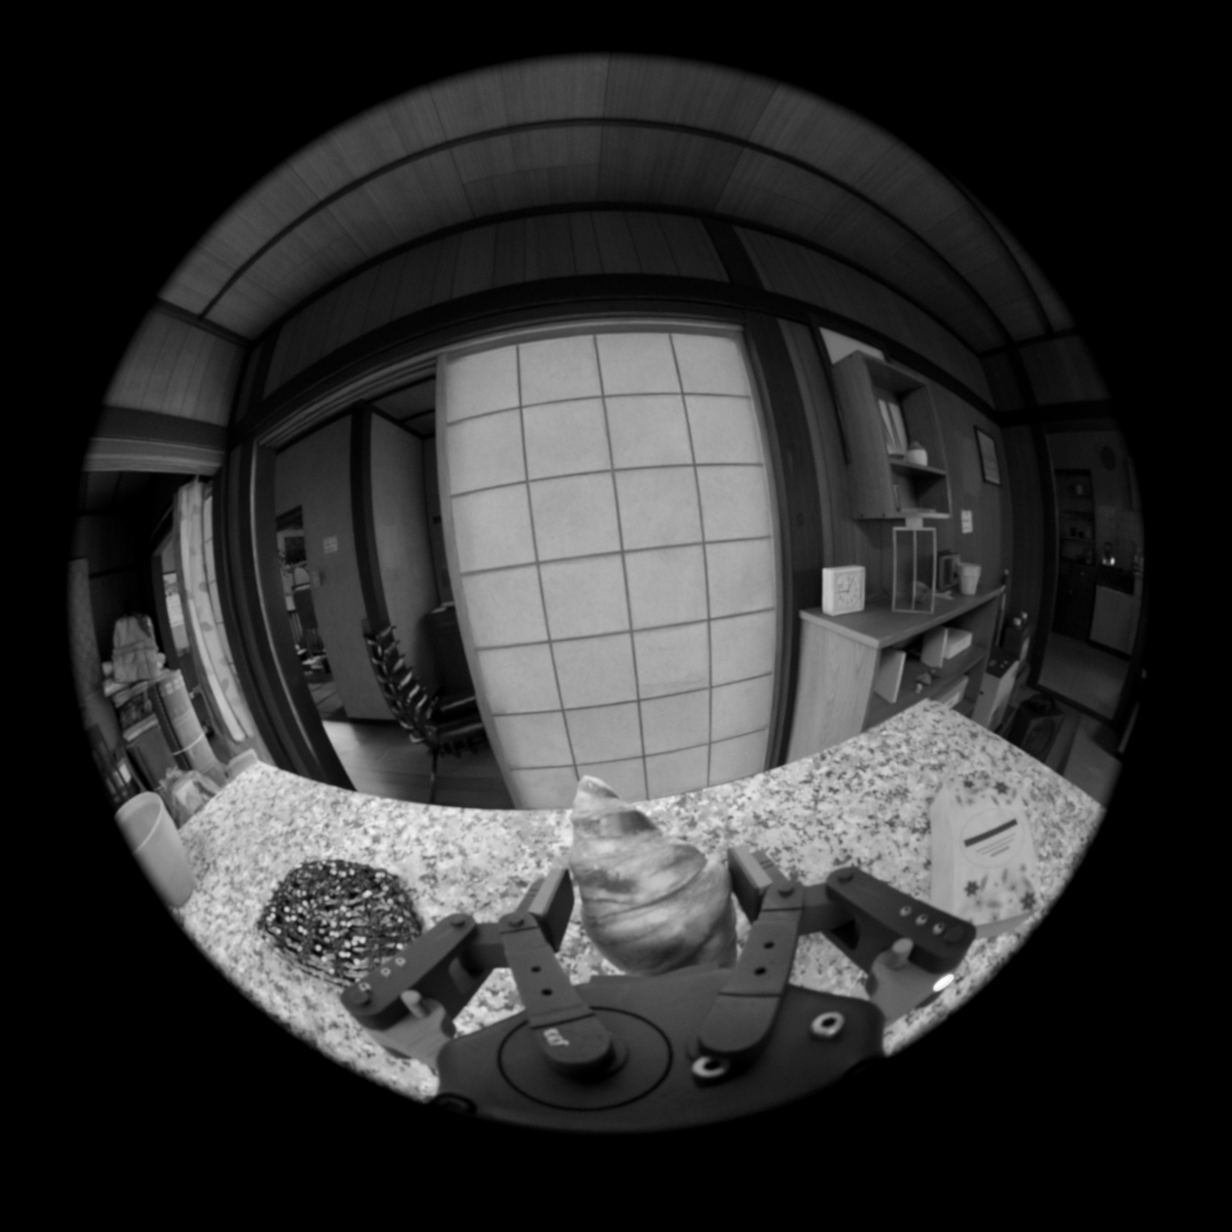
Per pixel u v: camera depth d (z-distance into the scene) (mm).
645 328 676
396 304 560
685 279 599
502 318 612
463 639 787
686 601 825
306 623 2932
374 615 1774
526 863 233
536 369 696
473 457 726
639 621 826
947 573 701
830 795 249
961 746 204
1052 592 544
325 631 1762
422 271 540
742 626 849
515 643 807
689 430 738
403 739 1745
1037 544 658
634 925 69
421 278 548
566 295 596
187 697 580
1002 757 136
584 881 89
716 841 239
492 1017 61
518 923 57
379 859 201
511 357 683
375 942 92
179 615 1001
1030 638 750
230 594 631
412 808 296
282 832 174
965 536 827
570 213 531
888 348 649
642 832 103
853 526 775
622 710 866
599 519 776
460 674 2428
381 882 171
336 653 1796
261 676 722
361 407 1502
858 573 672
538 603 801
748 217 512
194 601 506
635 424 740
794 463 726
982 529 835
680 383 714
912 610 577
